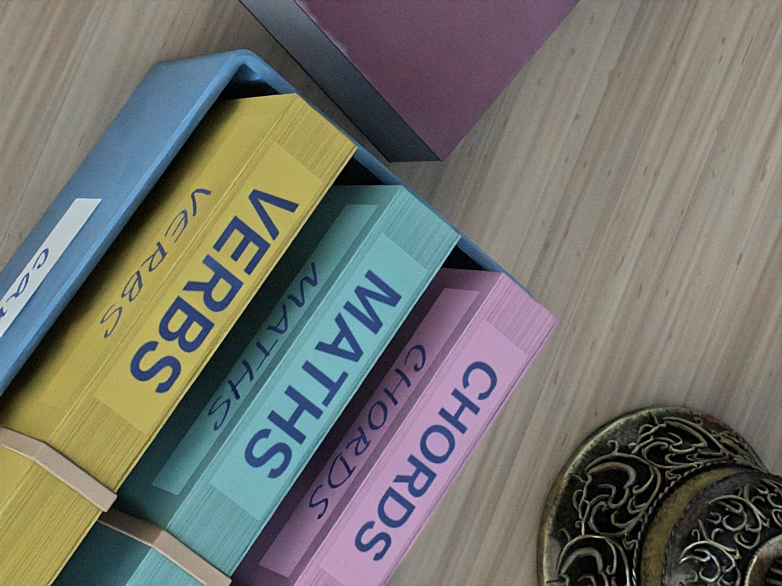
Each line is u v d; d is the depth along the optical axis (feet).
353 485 1.390
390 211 1.381
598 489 1.719
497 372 1.419
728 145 1.798
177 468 1.371
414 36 1.568
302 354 1.358
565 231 1.735
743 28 1.799
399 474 1.391
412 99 1.569
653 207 1.770
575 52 1.732
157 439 1.435
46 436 1.297
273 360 1.364
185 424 1.412
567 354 1.742
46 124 1.547
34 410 1.349
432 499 1.402
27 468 1.287
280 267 1.463
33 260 1.477
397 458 1.390
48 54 1.545
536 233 1.724
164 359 1.318
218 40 1.600
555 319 1.437
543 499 1.738
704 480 1.674
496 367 1.418
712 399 1.803
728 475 1.663
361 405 1.459
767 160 1.816
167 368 1.320
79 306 1.419
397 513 1.392
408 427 1.394
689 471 1.688
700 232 1.791
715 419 1.792
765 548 1.613
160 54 1.581
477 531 1.713
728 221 1.802
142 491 1.395
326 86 1.626
